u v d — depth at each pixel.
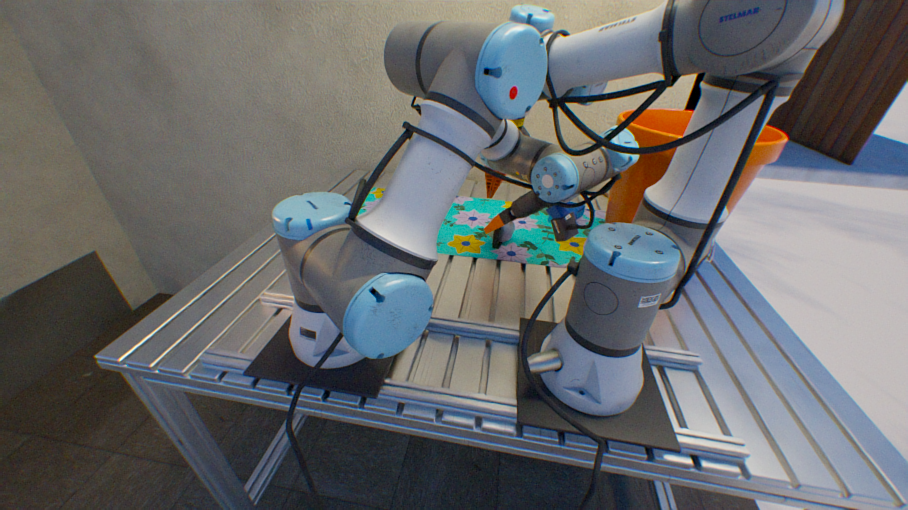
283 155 1.253
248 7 1.016
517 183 0.518
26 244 1.266
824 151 3.151
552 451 0.436
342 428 1.221
